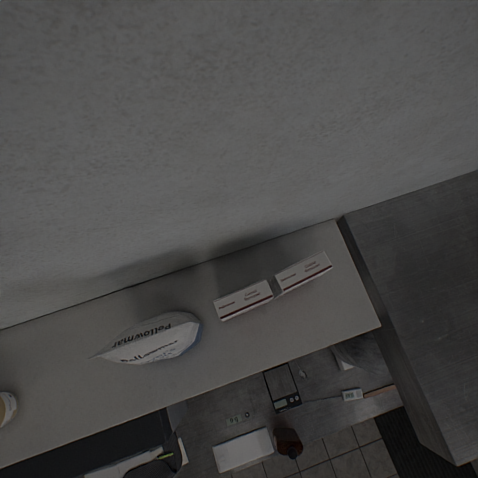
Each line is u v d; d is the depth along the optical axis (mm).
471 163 604
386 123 322
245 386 1284
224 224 450
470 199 652
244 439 1240
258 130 256
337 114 274
